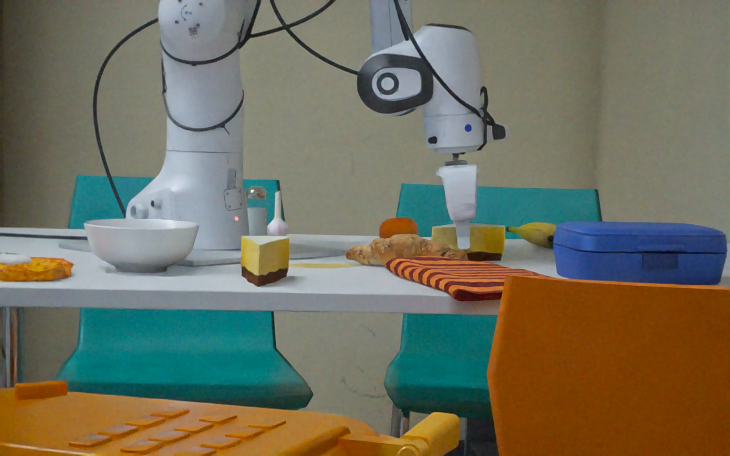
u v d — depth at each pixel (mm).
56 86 3807
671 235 2073
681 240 2077
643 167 3532
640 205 3552
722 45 2998
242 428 1114
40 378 3901
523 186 3972
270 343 3015
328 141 3900
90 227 2010
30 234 2447
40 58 3793
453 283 1909
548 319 1485
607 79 3868
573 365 1497
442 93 2259
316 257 2299
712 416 1496
